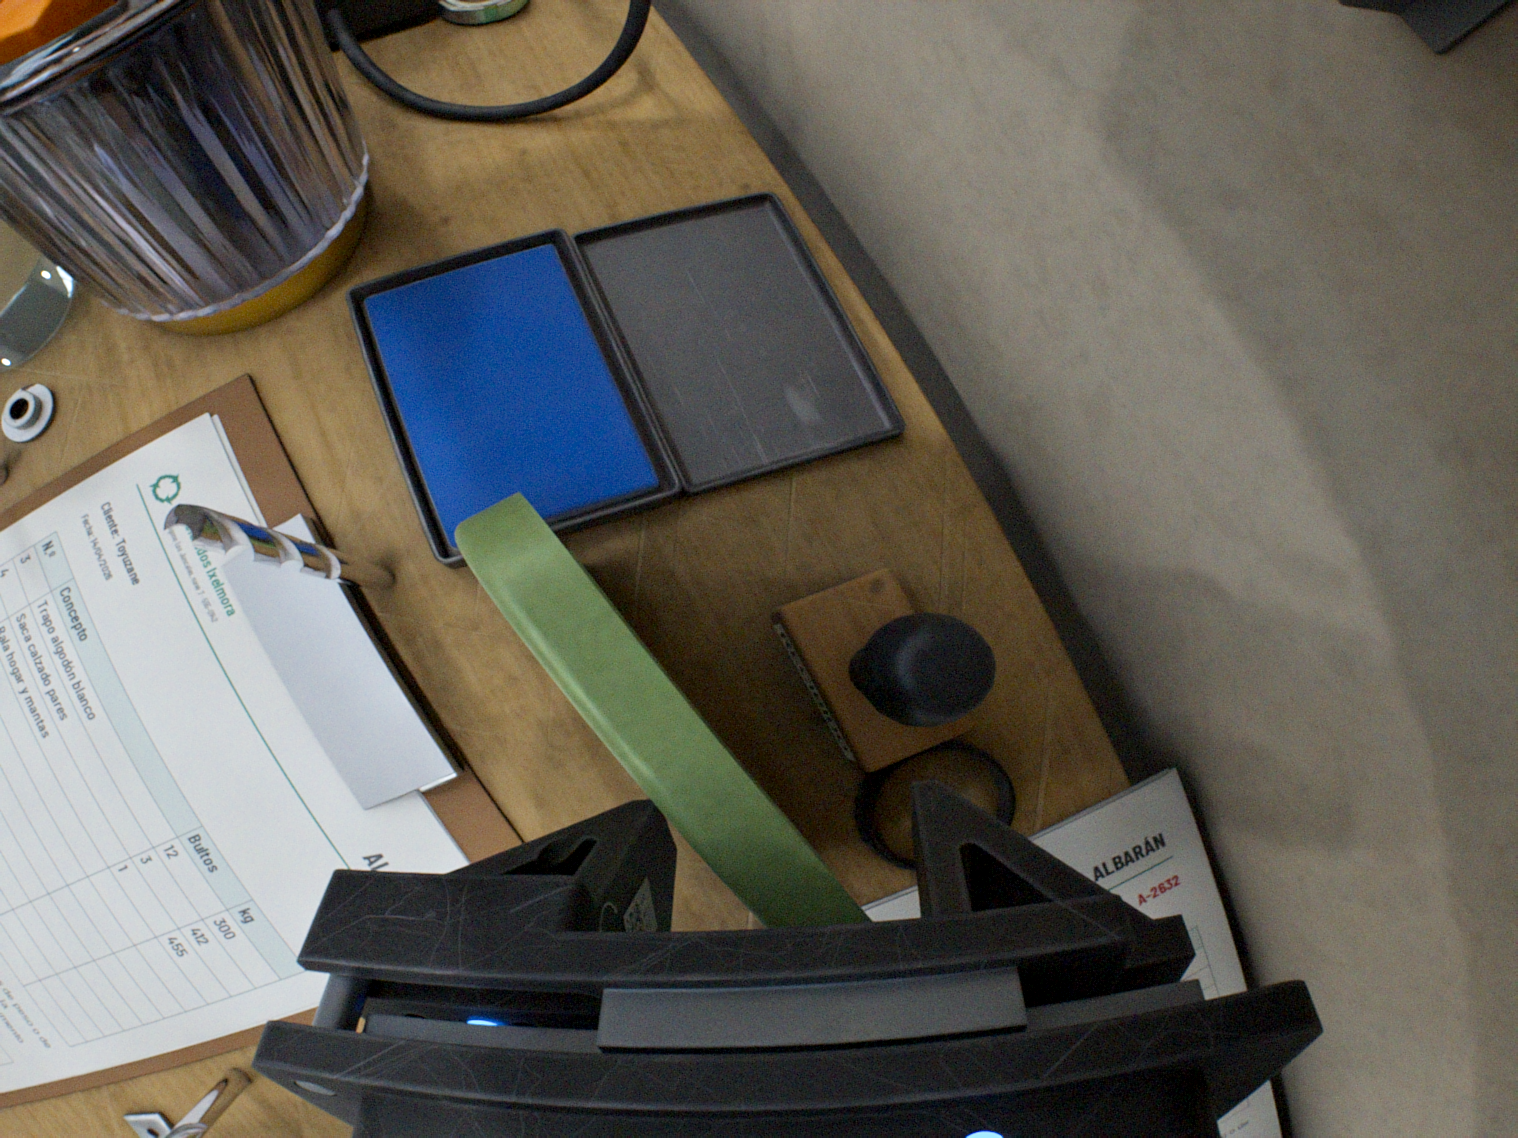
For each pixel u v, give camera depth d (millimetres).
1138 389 226
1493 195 99
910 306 322
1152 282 198
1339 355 155
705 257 285
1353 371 153
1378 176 120
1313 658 204
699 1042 73
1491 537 135
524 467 254
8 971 205
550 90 293
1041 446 289
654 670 123
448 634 257
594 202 287
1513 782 144
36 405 240
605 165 290
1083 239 213
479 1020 88
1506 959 150
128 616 238
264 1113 216
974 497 287
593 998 87
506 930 86
